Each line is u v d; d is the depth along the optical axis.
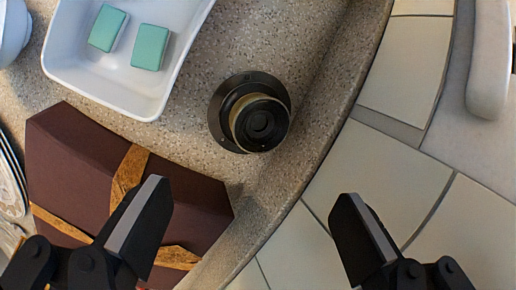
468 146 0.063
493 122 0.050
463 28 0.076
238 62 0.164
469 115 0.067
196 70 0.152
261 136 0.154
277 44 0.173
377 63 0.140
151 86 0.137
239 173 0.202
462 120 0.071
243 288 0.157
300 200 0.159
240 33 0.156
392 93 0.120
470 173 0.057
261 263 0.158
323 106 0.171
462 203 0.051
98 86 0.096
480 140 0.056
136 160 0.127
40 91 0.087
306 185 0.163
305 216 0.145
